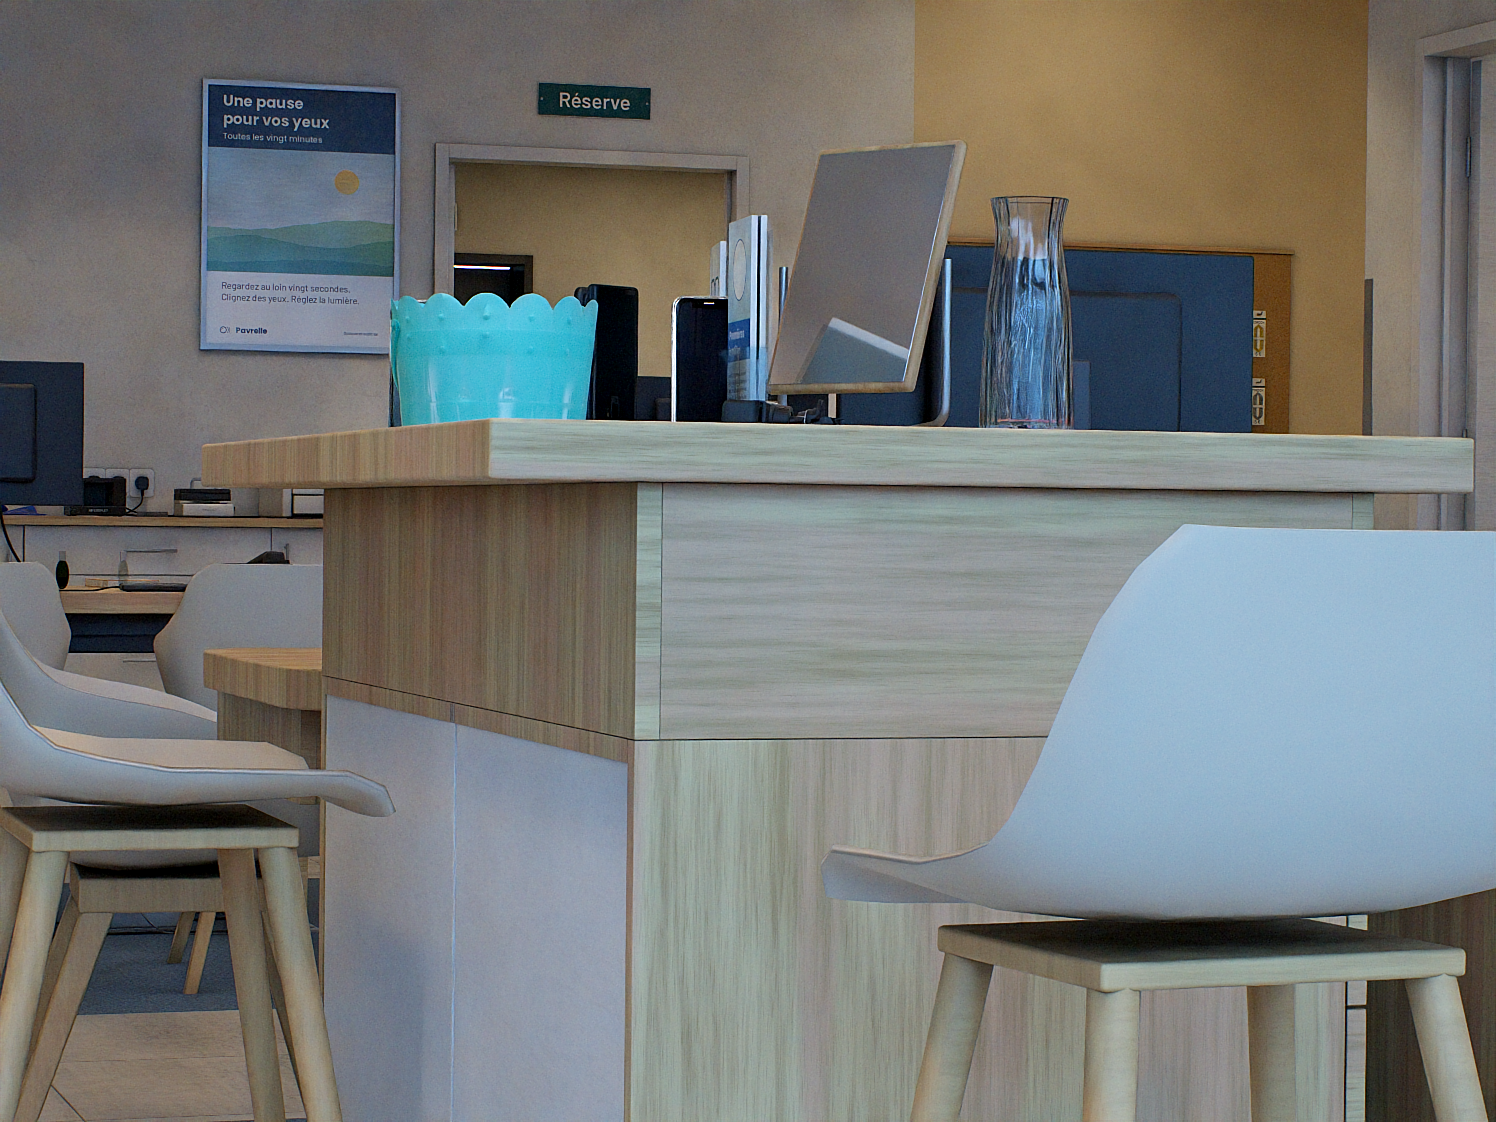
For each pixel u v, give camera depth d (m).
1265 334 11.971
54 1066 4.800
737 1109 2.791
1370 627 2.309
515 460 2.708
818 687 2.807
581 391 3.344
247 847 3.316
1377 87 8.701
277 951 3.326
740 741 2.788
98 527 10.342
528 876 3.054
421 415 3.313
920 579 2.832
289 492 10.590
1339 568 2.292
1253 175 11.967
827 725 2.810
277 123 10.942
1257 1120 2.686
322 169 10.987
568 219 16.943
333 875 3.780
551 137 11.220
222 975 7.234
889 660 2.825
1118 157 11.815
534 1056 3.032
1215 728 2.287
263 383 10.951
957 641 2.842
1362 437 2.929
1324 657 2.301
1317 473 2.916
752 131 11.423
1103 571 2.880
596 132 11.265
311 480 3.307
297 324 10.969
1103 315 4.326
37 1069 4.795
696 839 2.778
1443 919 4.627
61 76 10.750
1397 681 2.325
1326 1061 2.948
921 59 11.597
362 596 3.651
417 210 11.091
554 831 2.979
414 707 3.437
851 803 2.817
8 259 10.709
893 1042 2.830
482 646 3.197
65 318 10.763
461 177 16.780
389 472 3.011
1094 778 2.287
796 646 2.801
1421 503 8.482
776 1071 2.801
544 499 3.007
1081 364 4.290
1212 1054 2.916
